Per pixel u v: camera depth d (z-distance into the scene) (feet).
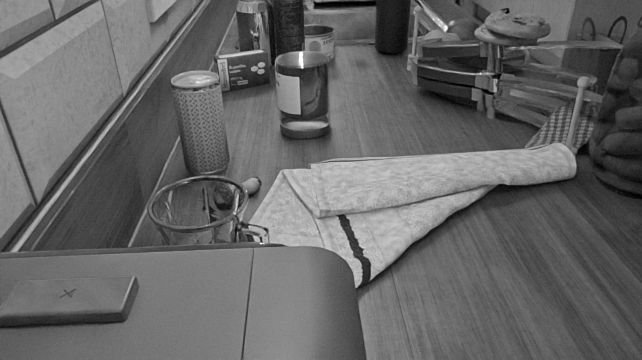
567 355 1.182
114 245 1.457
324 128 2.237
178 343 0.443
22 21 1.081
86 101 1.384
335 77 2.915
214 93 1.819
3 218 0.985
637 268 1.440
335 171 1.839
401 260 1.492
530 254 1.503
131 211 1.610
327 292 0.501
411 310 1.317
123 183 1.549
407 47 3.303
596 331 1.243
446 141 2.168
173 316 0.471
